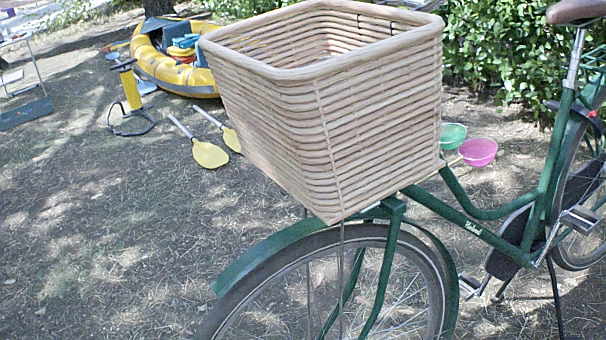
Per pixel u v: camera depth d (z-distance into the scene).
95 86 5.094
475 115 2.969
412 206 2.279
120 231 2.511
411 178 0.830
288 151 0.776
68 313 2.002
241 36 0.992
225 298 0.948
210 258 2.199
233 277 0.944
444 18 3.108
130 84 3.925
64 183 3.139
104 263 2.288
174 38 4.971
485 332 1.574
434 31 0.722
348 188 0.770
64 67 6.311
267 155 0.889
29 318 2.001
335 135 0.716
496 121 2.857
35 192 3.101
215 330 0.943
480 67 2.966
